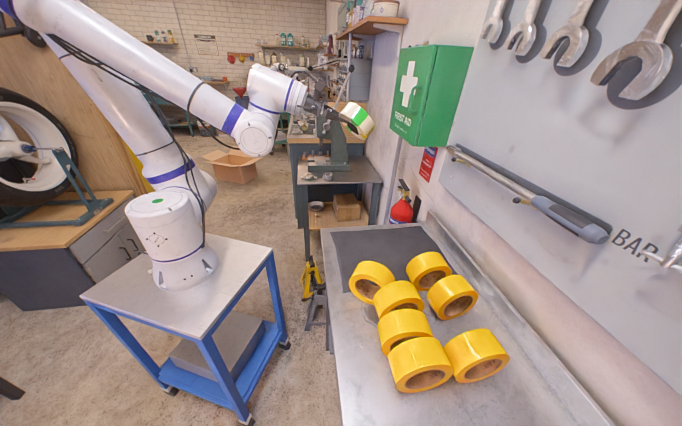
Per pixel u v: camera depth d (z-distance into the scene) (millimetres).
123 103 664
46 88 1409
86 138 1582
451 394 474
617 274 370
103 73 623
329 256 794
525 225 523
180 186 790
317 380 1235
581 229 383
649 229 333
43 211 1518
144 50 530
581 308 452
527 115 506
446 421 437
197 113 606
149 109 724
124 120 680
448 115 798
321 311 1577
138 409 1104
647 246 336
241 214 2507
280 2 4351
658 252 325
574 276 431
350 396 464
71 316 1473
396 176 1352
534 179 498
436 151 920
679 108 301
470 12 707
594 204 395
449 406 457
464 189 721
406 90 870
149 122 718
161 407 1114
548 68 459
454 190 770
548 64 458
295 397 1169
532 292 551
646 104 330
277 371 1263
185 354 1017
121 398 1136
